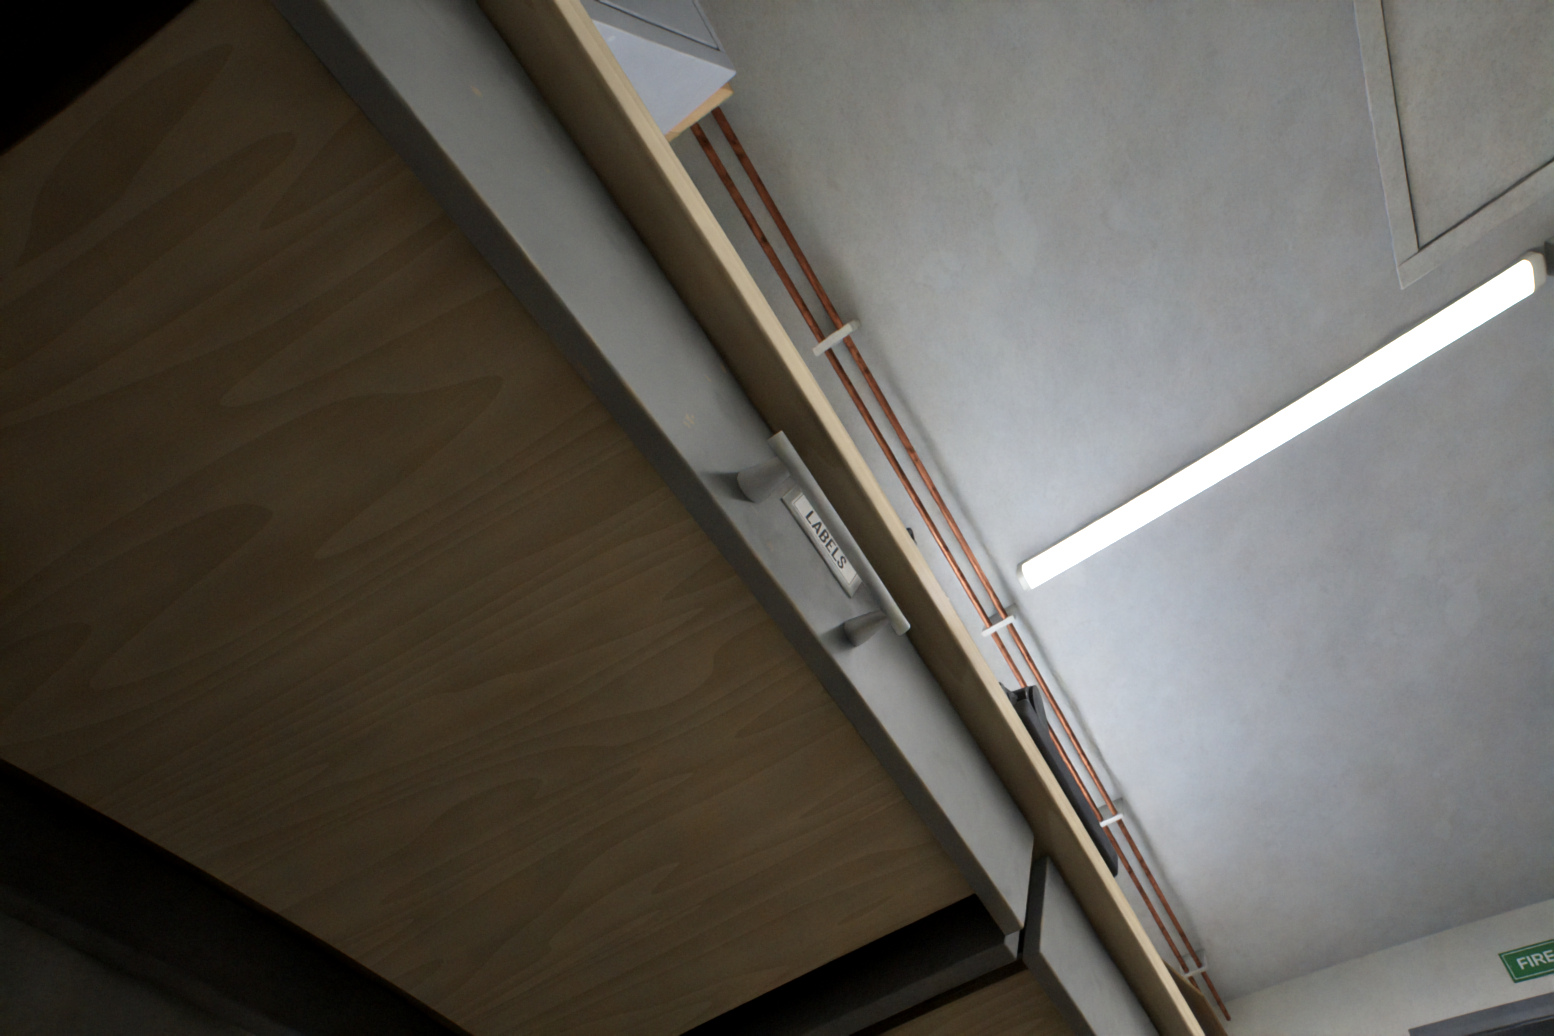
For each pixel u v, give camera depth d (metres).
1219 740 2.501
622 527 0.430
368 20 0.333
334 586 0.452
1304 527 2.136
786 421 0.481
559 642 0.466
